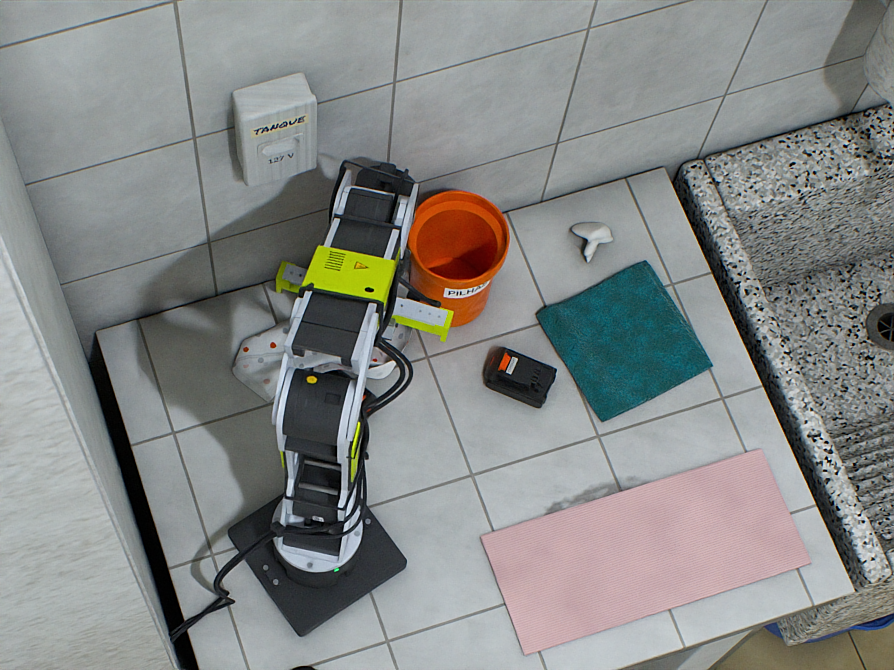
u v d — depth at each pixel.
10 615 1.120
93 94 1.295
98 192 1.439
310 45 1.329
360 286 1.256
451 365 1.685
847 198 1.817
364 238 1.330
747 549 1.617
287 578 1.591
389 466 1.647
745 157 1.770
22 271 0.779
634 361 1.682
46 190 1.408
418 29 1.359
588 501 1.636
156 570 2.083
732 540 1.620
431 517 1.630
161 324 1.698
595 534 1.621
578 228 1.719
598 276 1.721
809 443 1.662
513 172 1.667
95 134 1.350
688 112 1.667
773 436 1.662
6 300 0.687
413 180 1.469
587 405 1.671
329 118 1.448
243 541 1.603
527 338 1.696
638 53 1.517
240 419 1.663
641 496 1.635
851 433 1.919
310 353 1.665
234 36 1.283
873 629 2.258
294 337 1.184
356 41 1.345
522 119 1.566
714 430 1.663
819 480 1.660
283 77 1.360
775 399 1.708
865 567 1.618
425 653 1.583
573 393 1.676
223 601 1.599
